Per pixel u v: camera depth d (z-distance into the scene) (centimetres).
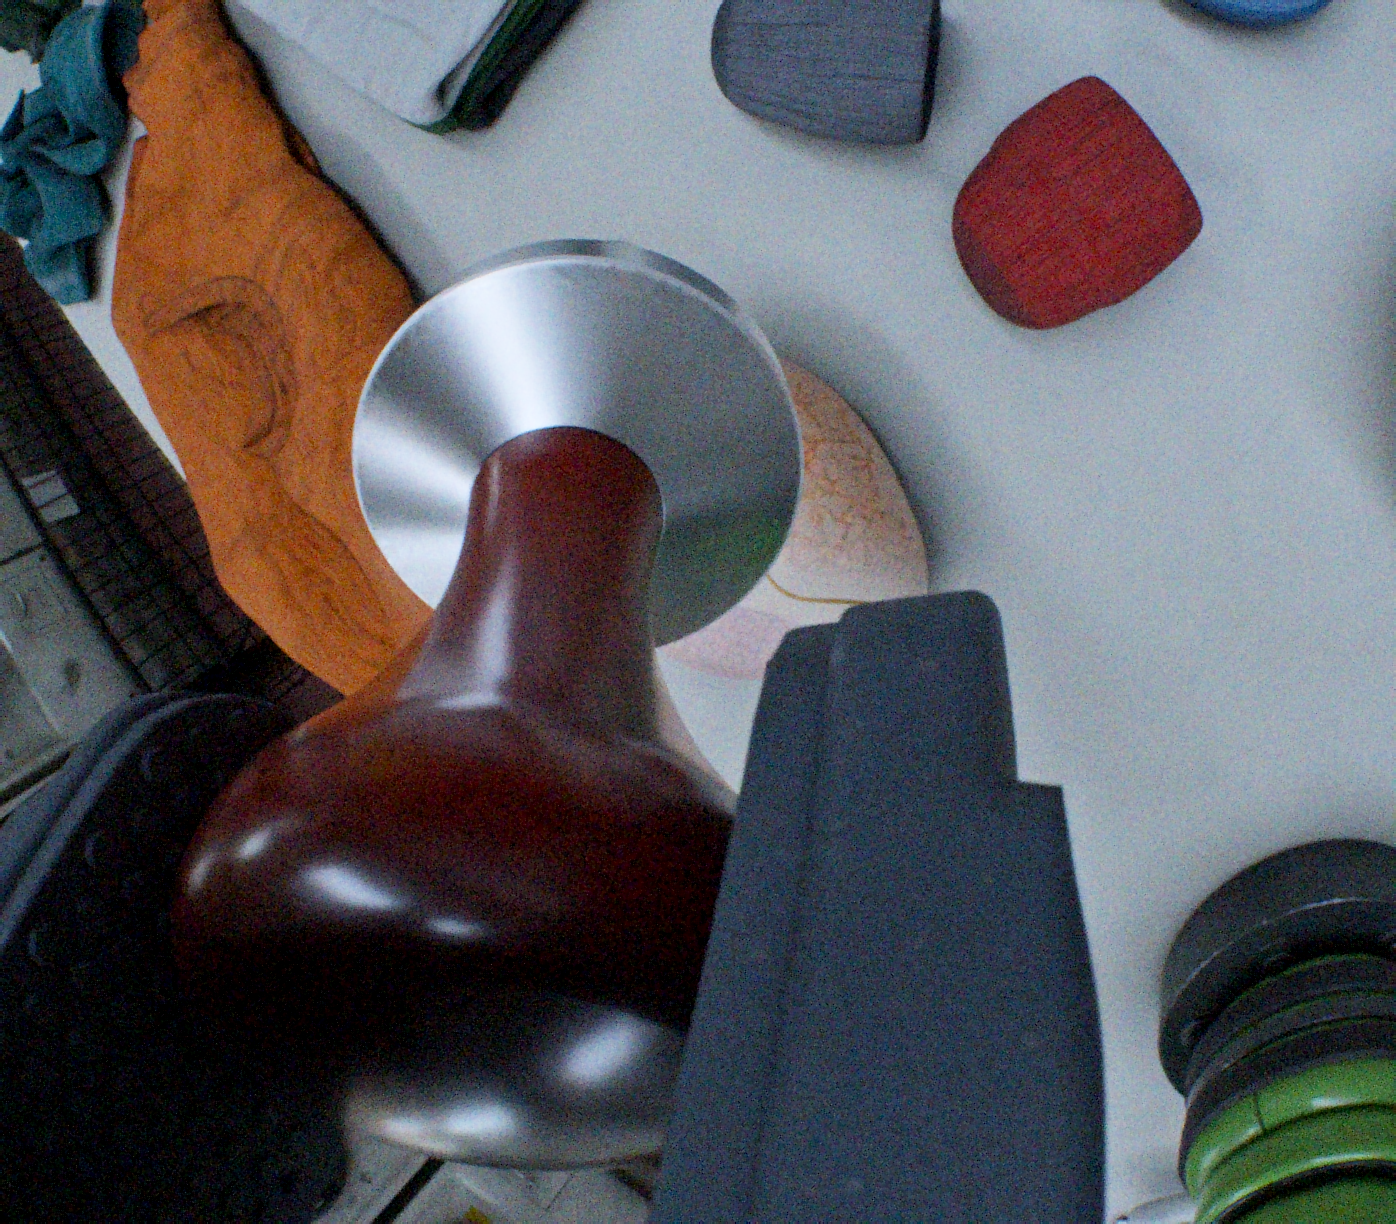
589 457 9.2
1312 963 29.3
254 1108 5.6
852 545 33.3
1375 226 23.2
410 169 41.8
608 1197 190.9
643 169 36.6
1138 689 35.6
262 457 50.3
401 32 32.8
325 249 40.7
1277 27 21.7
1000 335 32.8
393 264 42.8
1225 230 26.7
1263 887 33.5
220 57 39.8
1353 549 28.6
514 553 7.7
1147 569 33.6
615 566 8.0
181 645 214.1
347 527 48.2
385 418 10.1
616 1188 193.9
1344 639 30.0
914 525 34.8
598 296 9.3
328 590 50.6
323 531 50.5
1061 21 26.1
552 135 37.7
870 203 33.0
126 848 5.1
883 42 25.2
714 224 36.3
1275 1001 28.7
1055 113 24.6
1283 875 33.0
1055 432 33.3
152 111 42.6
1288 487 29.3
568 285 9.2
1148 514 32.7
